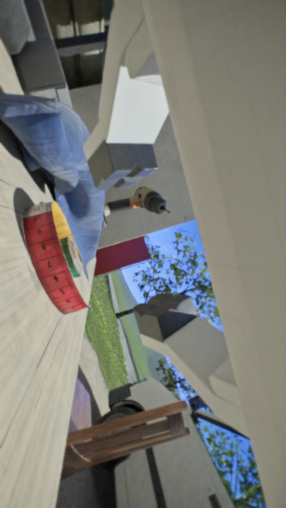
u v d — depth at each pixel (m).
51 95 0.296
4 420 0.059
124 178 0.074
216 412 0.055
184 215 0.855
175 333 0.070
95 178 0.070
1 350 0.068
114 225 0.810
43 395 0.085
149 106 0.057
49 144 0.126
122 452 1.244
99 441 1.062
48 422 0.083
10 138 0.155
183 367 0.062
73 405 1.235
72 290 0.130
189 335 0.069
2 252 0.089
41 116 0.114
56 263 0.121
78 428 1.206
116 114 0.054
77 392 1.356
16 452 0.060
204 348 0.065
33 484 0.063
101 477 2.614
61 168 0.145
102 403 3.853
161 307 0.073
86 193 0.243
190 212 0.858
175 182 0.831
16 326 0.082
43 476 0.069
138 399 2.947
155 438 1.156
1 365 0.066
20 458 0.061
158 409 1.043
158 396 2.887
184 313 0.074
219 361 0.062
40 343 0.097
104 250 4.132
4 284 0.083
